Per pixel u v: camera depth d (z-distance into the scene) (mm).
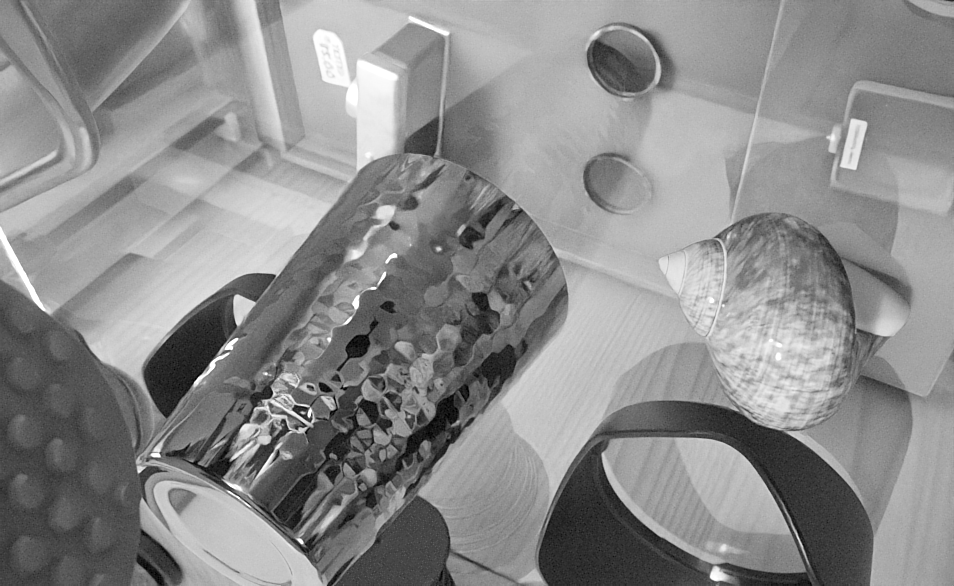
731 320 191
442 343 222
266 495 189
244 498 187
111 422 80
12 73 315
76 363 78
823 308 183
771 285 186
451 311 226
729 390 201
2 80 321
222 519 201
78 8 199
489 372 235
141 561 599
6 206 225
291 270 231
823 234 198
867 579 249
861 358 215
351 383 206
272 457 192
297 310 216
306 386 202
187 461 190
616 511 313
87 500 75
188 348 340
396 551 362
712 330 199
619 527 316
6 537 67
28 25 172
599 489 308
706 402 265
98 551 75
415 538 369
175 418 202
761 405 194
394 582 350
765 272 187
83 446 77
